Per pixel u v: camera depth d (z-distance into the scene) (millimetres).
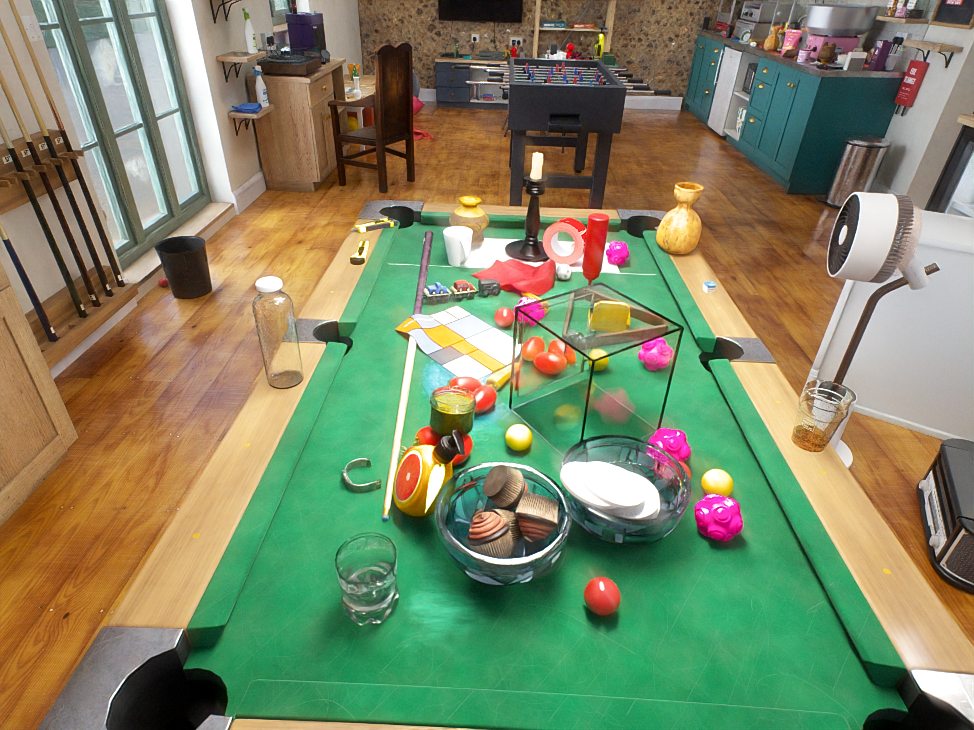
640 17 7666
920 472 2293
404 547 936
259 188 4732
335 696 707
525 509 873
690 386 1325
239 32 4347
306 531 957
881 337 2430
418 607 850
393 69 4558
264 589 868
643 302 1657
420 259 1858
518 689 759
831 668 798
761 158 5641
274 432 1094
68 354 2711
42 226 2435
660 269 1806
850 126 4858
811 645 824
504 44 7873
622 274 1808
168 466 2200
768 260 3948
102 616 1704
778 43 5693
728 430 1200
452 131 6792
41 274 2566
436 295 1591
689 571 915
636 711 703
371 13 7747
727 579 906
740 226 4468
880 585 860
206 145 4125
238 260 3715
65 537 1928
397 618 835
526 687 761
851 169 4678
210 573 843
